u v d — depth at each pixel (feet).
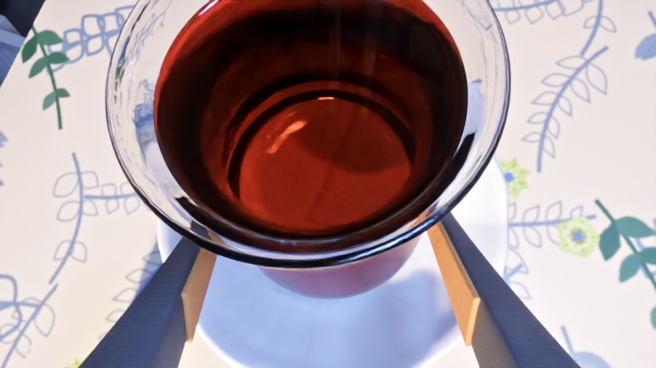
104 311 1.296
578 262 1.184
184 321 0.298
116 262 1.322
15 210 1.391
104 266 1.323
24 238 1.369
